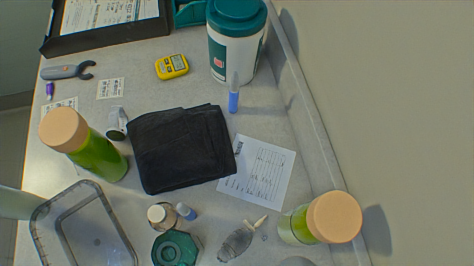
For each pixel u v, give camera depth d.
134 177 0.484
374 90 0.285
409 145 0.243
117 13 0.663
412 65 0.221
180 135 0.489
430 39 0.196
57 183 0.472
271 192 0.479
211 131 0.503
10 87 1.331
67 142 0.304
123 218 0.451
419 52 0.210
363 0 0.267
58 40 0.561
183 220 0.454
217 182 0.485
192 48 0.621
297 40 0.471
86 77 0.566
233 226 0.452
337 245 0.401
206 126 0.502
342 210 0.276
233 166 0.483
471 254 0.191
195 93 0.566
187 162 0.465
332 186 0.393
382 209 0.303
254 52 0.487
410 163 0.245
